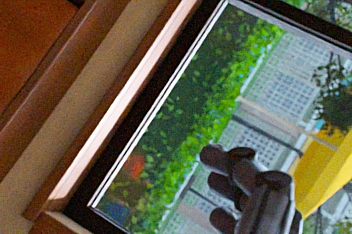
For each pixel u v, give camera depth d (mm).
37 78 854
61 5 887
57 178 908
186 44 1104
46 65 859
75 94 986
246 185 148
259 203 127
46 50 870
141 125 1070
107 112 939
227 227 177
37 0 879
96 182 1030
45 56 871
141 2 1033
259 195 132
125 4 1013
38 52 867
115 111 980
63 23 878
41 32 869
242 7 1177
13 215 926
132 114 1067
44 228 899
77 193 1027
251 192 145
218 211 183
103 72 995
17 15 871
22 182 943
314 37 1107
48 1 884
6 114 839
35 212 893
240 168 153
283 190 135
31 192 935
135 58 964
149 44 970
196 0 1088
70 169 921
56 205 964
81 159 948
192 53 1148
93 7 890
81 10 885
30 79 854
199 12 1124
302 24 1096
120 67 994
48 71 863
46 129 970
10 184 944
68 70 933
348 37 1076
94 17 914
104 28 980
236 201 173
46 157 953
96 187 1027
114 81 955
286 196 136
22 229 916
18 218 923
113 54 1004
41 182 939
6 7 872
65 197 989
